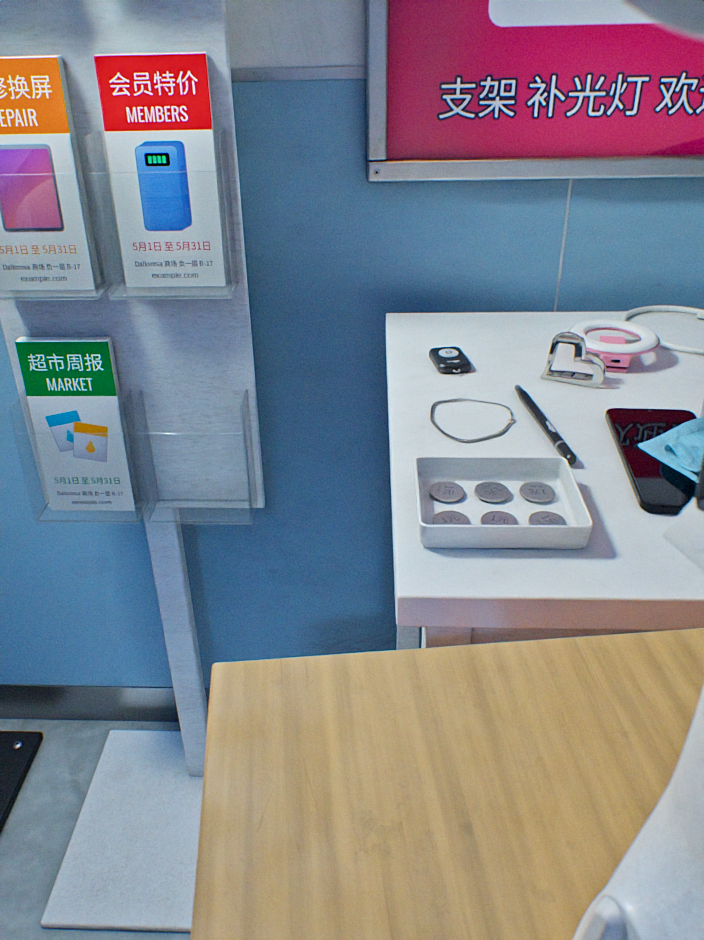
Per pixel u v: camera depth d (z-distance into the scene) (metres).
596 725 0.361
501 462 0.572
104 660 1.266
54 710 1.328
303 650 1.237
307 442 1.048
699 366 0.751
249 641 1.232
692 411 0.670
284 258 0.924
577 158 0.841
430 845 0.312
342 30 0.804
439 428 0.647
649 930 0.195
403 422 0.664
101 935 1.025
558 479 0.573
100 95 0.717
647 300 0.931
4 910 1.057
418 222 0.897
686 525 0.171
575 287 0.927
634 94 0.816
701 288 0.921
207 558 1.153
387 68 0.806
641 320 0.861
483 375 0.744
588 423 0.655
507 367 0.759
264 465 1.069
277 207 0.895
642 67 0.804
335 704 0.376
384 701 0.376
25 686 1.302
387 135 0.847
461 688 0.383
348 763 0.346
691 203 0.873
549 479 0.575
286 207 0.894
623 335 0.824
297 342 0.976
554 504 0.547
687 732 0.357
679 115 0.825
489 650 0.405
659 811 0.217
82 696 1.308
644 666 0.392
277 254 0.922
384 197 0.884
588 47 0.797
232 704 0.377
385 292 0.940
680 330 0.833
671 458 0.580
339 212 0.895
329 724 0.365
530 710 0.370
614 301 0.933
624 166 0.841
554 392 0.708
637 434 0.617
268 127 0.852
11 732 1.298
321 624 1.208
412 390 0.719
